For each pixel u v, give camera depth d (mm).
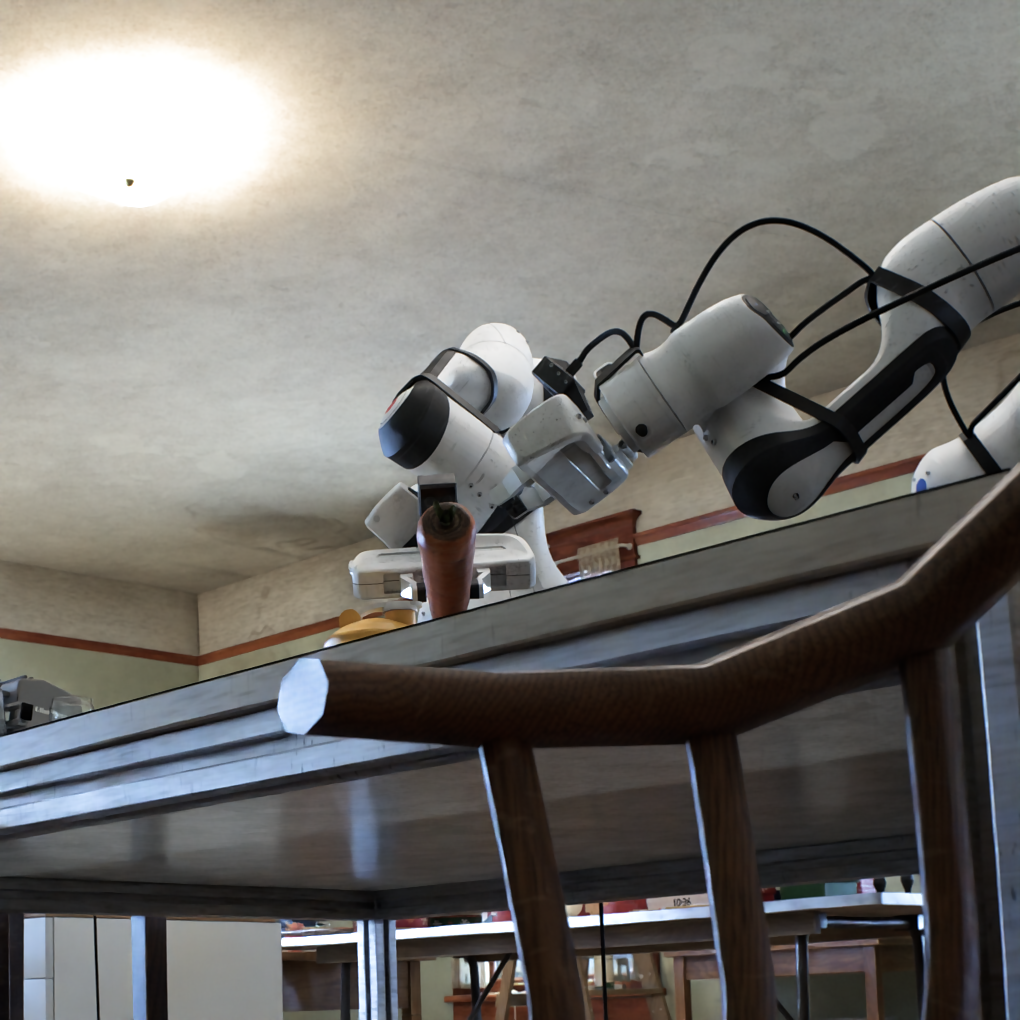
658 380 1566
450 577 1698
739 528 5917
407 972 4853
